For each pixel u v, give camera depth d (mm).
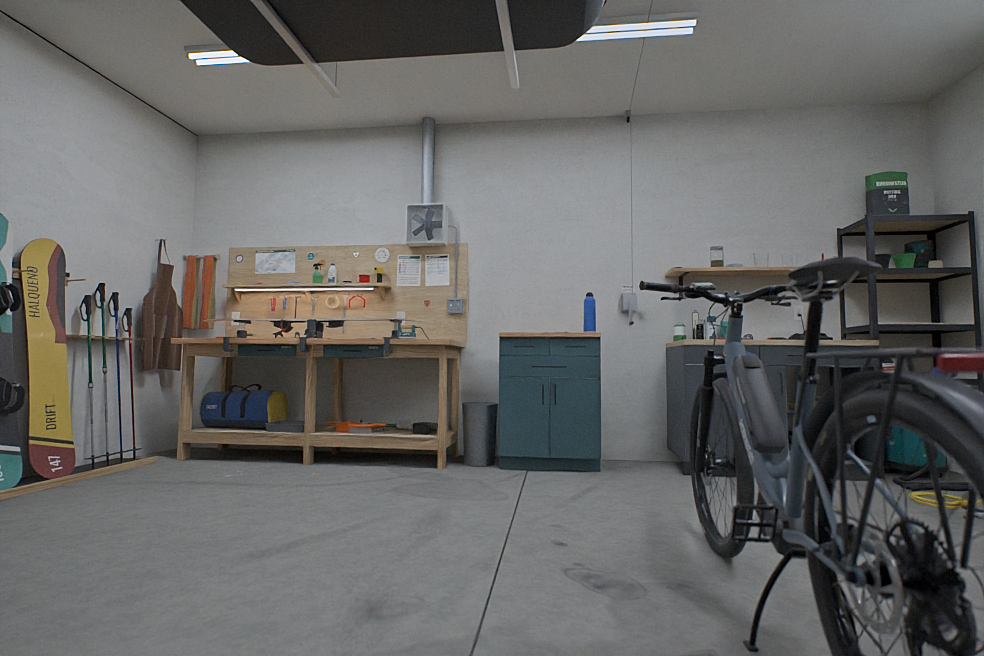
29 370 3018
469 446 3695
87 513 2461
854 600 987
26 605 1532
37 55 3197
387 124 4368
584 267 4122
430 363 4213
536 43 2237
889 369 3539
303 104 4043
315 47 2280
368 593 1632
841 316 3845
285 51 2311
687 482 3231
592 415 3485
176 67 3550
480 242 4236
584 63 3460
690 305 4005
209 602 1561
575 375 3517
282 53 2326
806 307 3904
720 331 3887
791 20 3012
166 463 3685
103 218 3661
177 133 4369
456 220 4274
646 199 4103
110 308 3718
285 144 4504
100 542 2069
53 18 3053
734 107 4029
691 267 4024
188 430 3820
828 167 3958
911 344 3800
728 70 3527
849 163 3942
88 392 3545
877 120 3941
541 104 4010
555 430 3506
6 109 3018
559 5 2000
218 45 3282
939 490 959
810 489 1231
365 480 3207
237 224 4503
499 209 4238
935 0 2838
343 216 4393
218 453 4107
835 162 3955
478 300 4204
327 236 4397
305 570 1808
